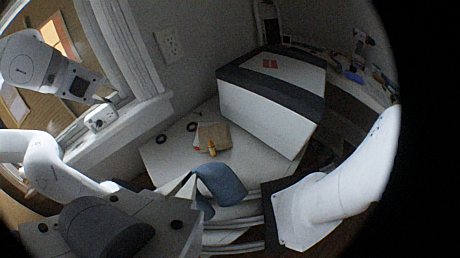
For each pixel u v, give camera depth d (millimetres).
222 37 475
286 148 233
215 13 402
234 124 400
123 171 489
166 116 474
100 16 214
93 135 342
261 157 281
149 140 456
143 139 480
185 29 377
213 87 574
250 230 432
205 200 142
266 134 283
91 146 317
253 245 111
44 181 70
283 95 190
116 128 349
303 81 220
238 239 411
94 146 324
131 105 412
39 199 197
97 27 262
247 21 511
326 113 643
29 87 74
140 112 376
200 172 143
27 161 58
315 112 135
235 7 433
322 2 245
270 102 226
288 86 200
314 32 468
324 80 192
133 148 470
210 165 197
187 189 96
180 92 483
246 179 253
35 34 61
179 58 386
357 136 299
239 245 124
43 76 88
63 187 98
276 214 140
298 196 109
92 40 279
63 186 99
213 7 384
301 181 125
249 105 292
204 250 135
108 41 269
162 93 408
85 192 135
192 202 69
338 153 411
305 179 123
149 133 484
